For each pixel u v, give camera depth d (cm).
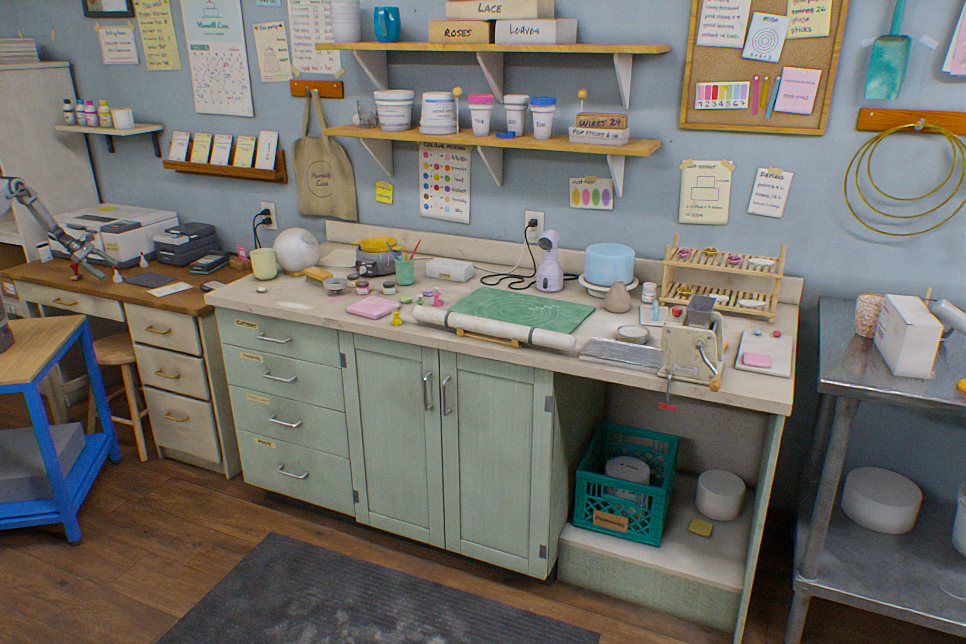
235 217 301.6
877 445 225.0
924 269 201.0
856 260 207.4
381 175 263.8
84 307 273.3
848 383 160.1
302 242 238.2
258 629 209.1
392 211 267.7
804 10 188.7
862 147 192.2
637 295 225.0
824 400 216.5
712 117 208.2
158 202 317.3
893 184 196.3
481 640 205.3
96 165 325.0
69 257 297.8
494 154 233.8
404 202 264.1
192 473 283.2
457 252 260.3
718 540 219.8
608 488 236.1
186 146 294.0
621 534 220.3
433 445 212.2
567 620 212.7
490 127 239.0
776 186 208.8
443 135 226.6
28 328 253.4
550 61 222.6
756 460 240.4
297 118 269.8
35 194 251.3
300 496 247.6
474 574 230.6
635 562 212.7
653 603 215.7
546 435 193.7
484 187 248.2
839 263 209.7
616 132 205.1
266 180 284.4
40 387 342.6
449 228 260.2
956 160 185.7
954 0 176.1
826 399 216.0
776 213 211.4
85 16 292.4
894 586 185.3
